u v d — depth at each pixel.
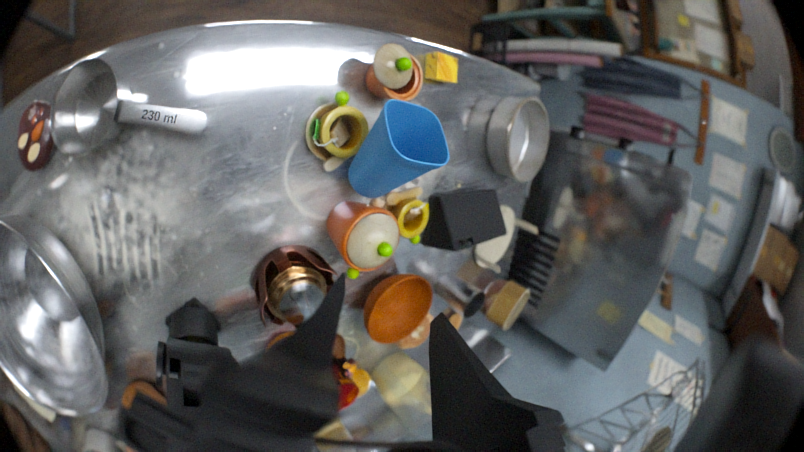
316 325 0.082
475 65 0.366
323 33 0.228
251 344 0.312
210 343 0.217
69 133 0.089
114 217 0.161
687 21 0.581
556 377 0.669
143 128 0.157
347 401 0.361
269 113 0.234
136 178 0.168
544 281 0.705
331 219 0.306
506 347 0.749
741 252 0.672
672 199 0.372
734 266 0.724
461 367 0.115
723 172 0.732
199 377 0.155
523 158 0.528
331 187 0.309
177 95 0.168
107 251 0.162
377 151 0.220
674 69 0.818
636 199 0.448
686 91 0.806
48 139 0.073
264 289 0.245
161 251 0.207
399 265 0.428
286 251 0.281
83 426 0.122
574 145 0.548
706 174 0.848
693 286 1.006
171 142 0.182
